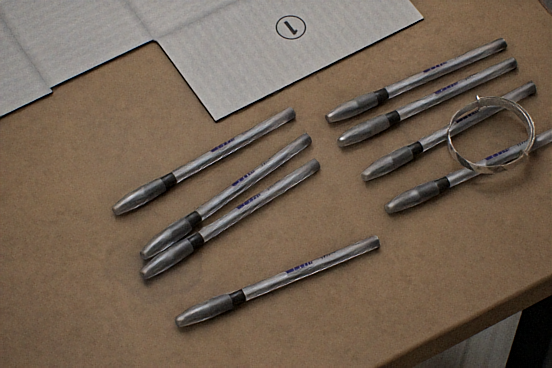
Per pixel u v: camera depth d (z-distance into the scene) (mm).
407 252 1108
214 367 1059
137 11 1212
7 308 1079
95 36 1198
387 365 1067
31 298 1083
